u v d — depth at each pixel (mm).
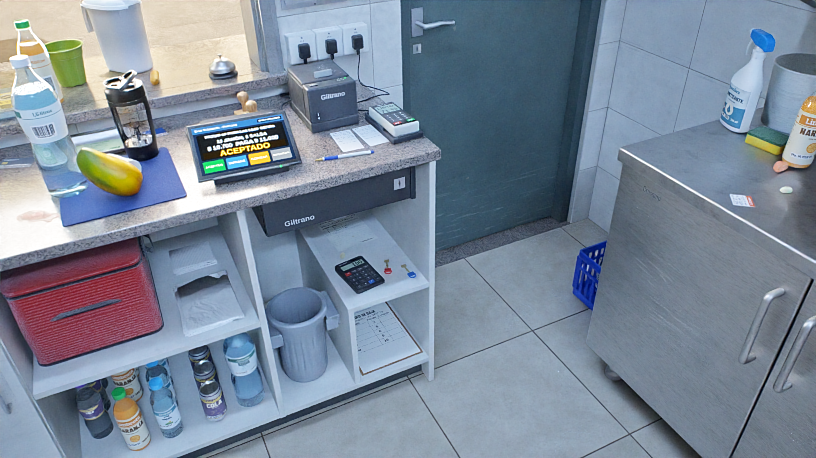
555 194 2877
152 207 1399
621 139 2592
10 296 1409
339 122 1711
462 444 1921
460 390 2096
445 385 2115
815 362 1306
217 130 1532
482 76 2355
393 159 1566
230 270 1851
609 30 2401
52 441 1536
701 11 2083
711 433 1642
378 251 2016
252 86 1821
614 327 1899
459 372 2162
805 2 1599
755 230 1331
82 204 1409
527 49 2384
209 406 1814
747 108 1651
